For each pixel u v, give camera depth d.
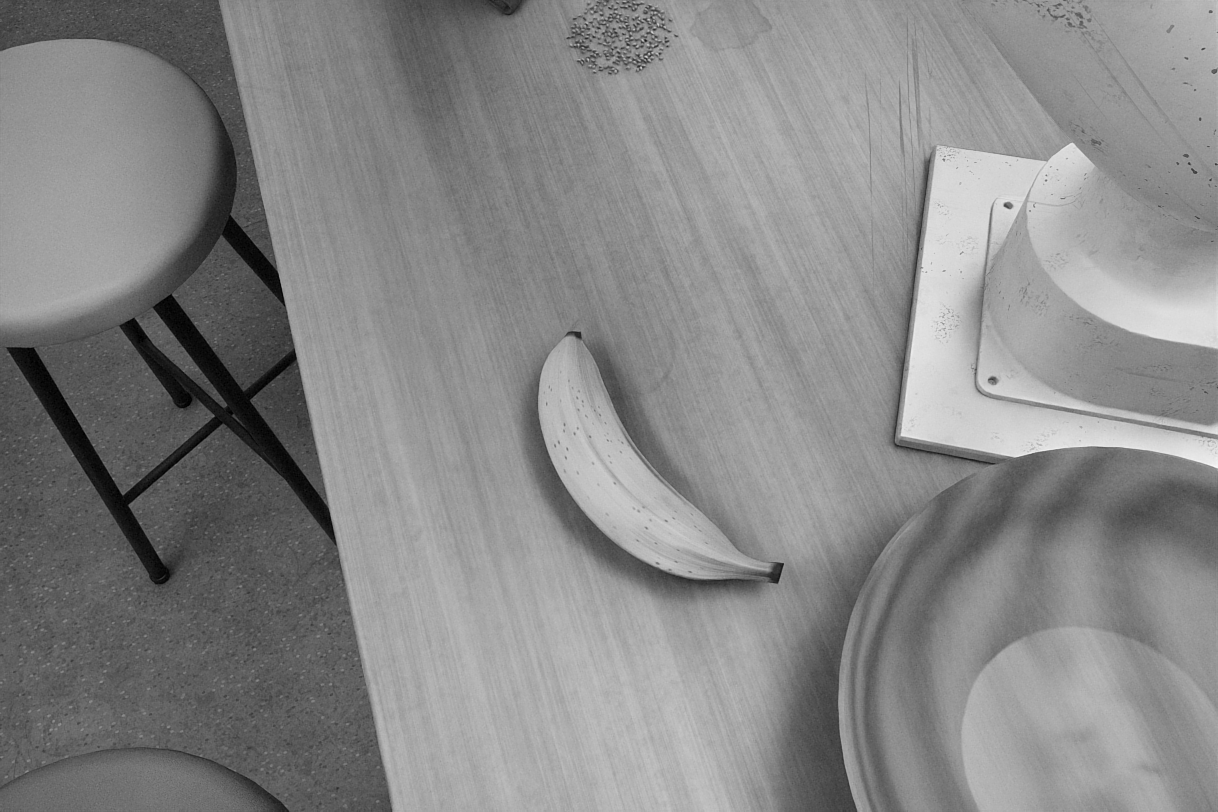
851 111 0.695
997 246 0.630
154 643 1.580
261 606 1.600
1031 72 0.358
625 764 0.524
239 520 1.659
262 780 1.494
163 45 2.082
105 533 1.655
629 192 0.672
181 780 0.798
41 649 1.580
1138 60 0.328
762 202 0.666
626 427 0.602
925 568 0.525
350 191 0.676
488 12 0.739
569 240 0.657
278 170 0.685
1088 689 0.529
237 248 1.312
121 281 0.990
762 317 0.631
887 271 0.643
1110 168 0.369
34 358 1.172
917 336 0.611
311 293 0.645
